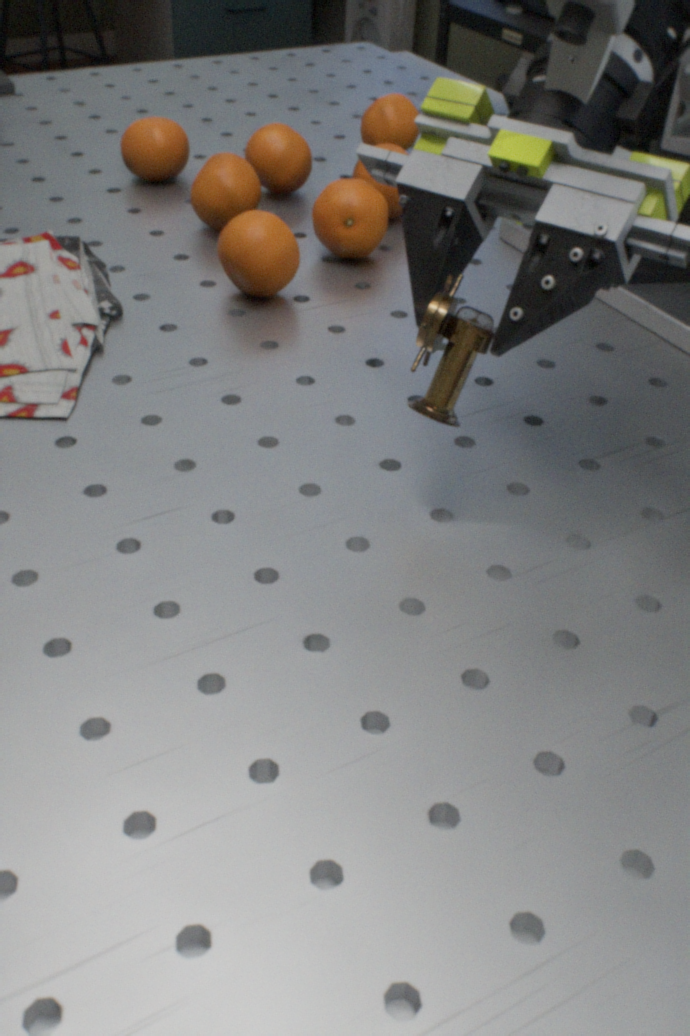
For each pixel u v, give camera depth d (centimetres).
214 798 37.6
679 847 36.8
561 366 65.0
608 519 52.3
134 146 84.4
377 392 61.4
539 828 37.2
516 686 42.7
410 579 47.9
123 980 32.0
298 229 81.0
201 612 45.4
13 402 57.9
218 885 34.8
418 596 46.9
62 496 51.8
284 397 60.4
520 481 54.6
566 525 51.7
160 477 53.5
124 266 74.0
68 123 99.7
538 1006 31.9
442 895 34.8
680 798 38.5
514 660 43.9
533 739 40.5
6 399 58.0
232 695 41.6
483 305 71.5
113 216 81.4
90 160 91.6
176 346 64.8
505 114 109.0
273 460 55.2
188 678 42.3
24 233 78.0
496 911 34.4
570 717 41.5
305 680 42.5
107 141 95.9
